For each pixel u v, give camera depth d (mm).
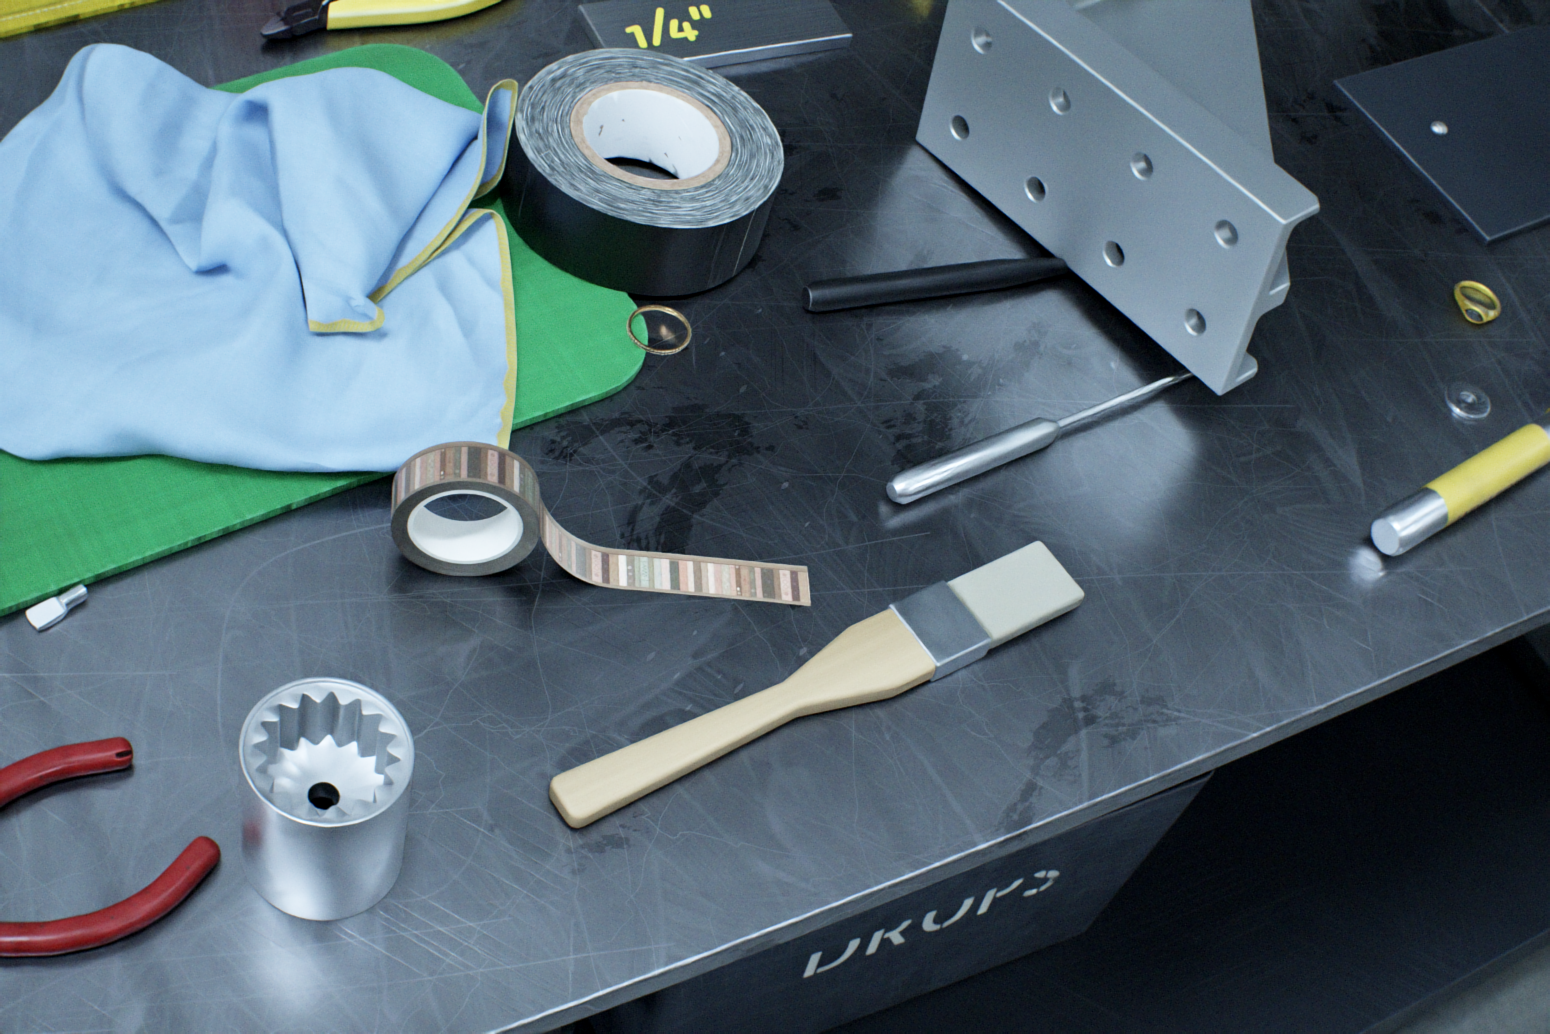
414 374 728
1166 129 757
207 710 642
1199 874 1529
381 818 580
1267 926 1512
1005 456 757
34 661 640
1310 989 1485
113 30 817
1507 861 1585
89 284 721
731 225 765
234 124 759
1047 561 729
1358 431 809
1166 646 728
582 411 742
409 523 671
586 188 756
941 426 769
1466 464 789
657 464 734
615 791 644
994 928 1375
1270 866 1544
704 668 687
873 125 862
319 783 604
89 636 649
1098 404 782
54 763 611
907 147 857
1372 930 1525
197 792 625
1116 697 711
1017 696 703
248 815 586
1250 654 732
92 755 616
